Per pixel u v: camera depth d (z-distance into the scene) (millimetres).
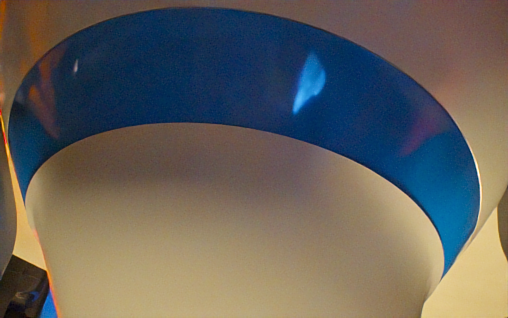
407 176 83
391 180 82
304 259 80
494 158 93
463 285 478
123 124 81
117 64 83
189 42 80
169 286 81
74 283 88
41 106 90
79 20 86
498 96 90
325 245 80
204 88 79
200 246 79
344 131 80
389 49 81
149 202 80
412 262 87
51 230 90
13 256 1965
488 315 494
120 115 82
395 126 82
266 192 78
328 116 79
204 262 80
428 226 87
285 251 79
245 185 78
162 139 79
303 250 79
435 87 84
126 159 81
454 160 87
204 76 79
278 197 78
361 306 83
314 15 80
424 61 83
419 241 87
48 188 89
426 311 522
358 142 80
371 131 81
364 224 82
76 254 87
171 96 80
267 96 78
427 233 87
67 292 90
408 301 88
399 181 83
